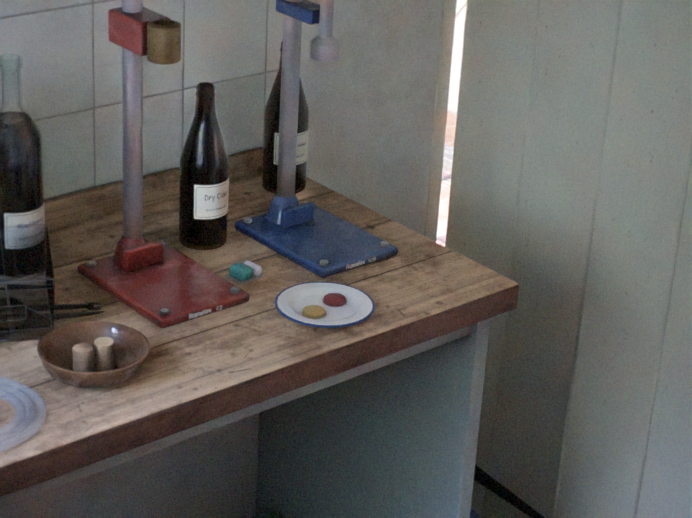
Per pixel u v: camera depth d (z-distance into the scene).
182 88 2.318
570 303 2.585
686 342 2.391
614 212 2.457
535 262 2.634
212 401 1.854
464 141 2.717
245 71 2.385
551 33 2.488
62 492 2.455
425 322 2.058
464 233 2.770
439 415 2.308
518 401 2.747
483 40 2.622
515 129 2.604
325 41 2.111
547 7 2.483
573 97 2.478
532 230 2.623
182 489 2.626
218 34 2.327
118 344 1.903
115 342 1.905
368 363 2.090
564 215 2.552
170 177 2.345
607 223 2.475
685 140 2.307
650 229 2.402
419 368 2.318
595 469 2.620
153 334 1.972
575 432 2.641
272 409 2.642
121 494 2.539
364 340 1.993
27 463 1.704
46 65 2.152
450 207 2.786
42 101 2.168
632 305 2.468
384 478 2.447
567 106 2.494
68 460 1.741
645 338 2.460
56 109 2.188
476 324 2.199
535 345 2.678
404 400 2.363
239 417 1.967
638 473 2.537
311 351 1.953
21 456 1.703
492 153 2.664
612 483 2.593
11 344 1.929
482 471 2.867
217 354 1.933
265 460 2.696
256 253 2.205
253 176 2.452
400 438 2.393
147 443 1.811
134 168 2.065
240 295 2.053
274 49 2.407
